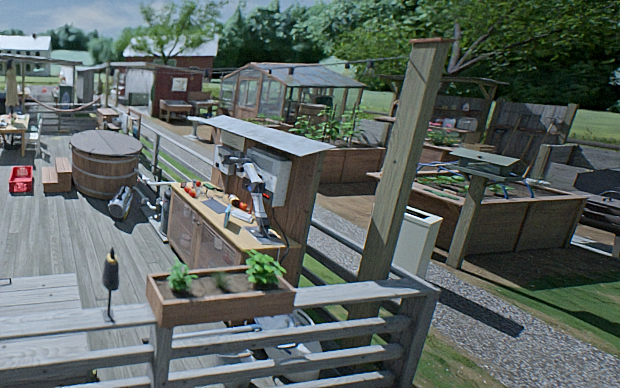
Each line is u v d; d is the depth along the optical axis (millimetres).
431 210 3002
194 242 2343
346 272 1769
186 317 1150
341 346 1675
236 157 2227
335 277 2469
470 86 20162
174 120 9633
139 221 3287
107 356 1220
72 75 8909
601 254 2871
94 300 2165
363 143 4838
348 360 1431
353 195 4112
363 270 1565
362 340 1571
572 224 2926
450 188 3112
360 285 1402
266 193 1988
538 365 1757
